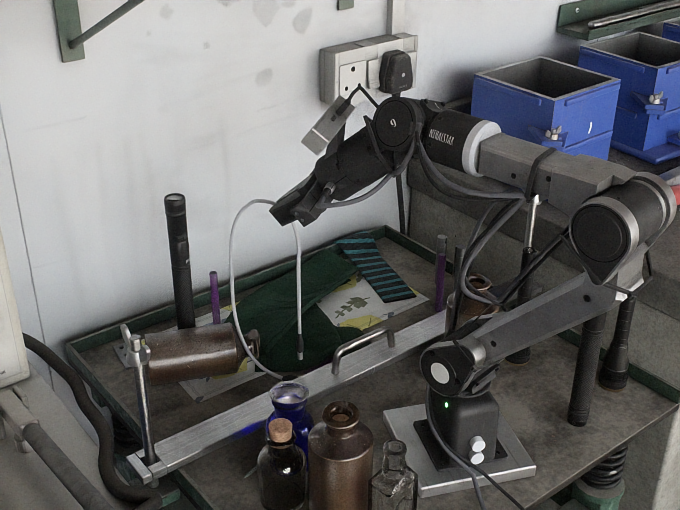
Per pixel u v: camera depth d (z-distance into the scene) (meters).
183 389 1.202
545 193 0.850
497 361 0.984
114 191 1.239
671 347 1.262
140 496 0.856
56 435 0.951
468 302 1.161
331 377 1.172
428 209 1.595
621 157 1.578
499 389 1.207
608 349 1.202
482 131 0.888
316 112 1.413
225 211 1.376
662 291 1.233
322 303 1.391
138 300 1.338
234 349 1.191
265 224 1.438
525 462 1.058
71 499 0.870
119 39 1.156
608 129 1.482
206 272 1.400
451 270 1.468
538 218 1.376
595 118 1.445
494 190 1.454
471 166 0.896
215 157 1.325
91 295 1.283
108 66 1.161
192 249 1.365
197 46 1.232
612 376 1.194
